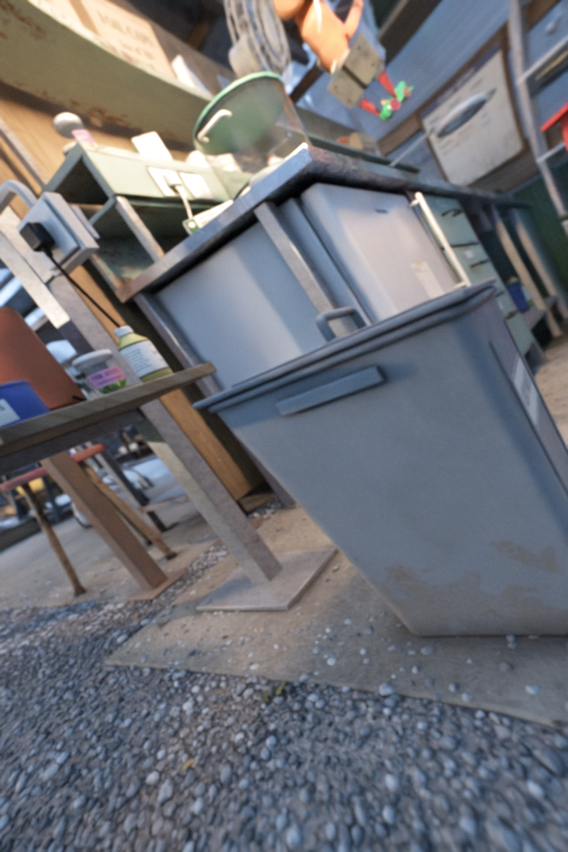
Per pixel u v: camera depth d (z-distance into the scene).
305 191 1.013
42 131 1.430
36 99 1.465
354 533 0.579
